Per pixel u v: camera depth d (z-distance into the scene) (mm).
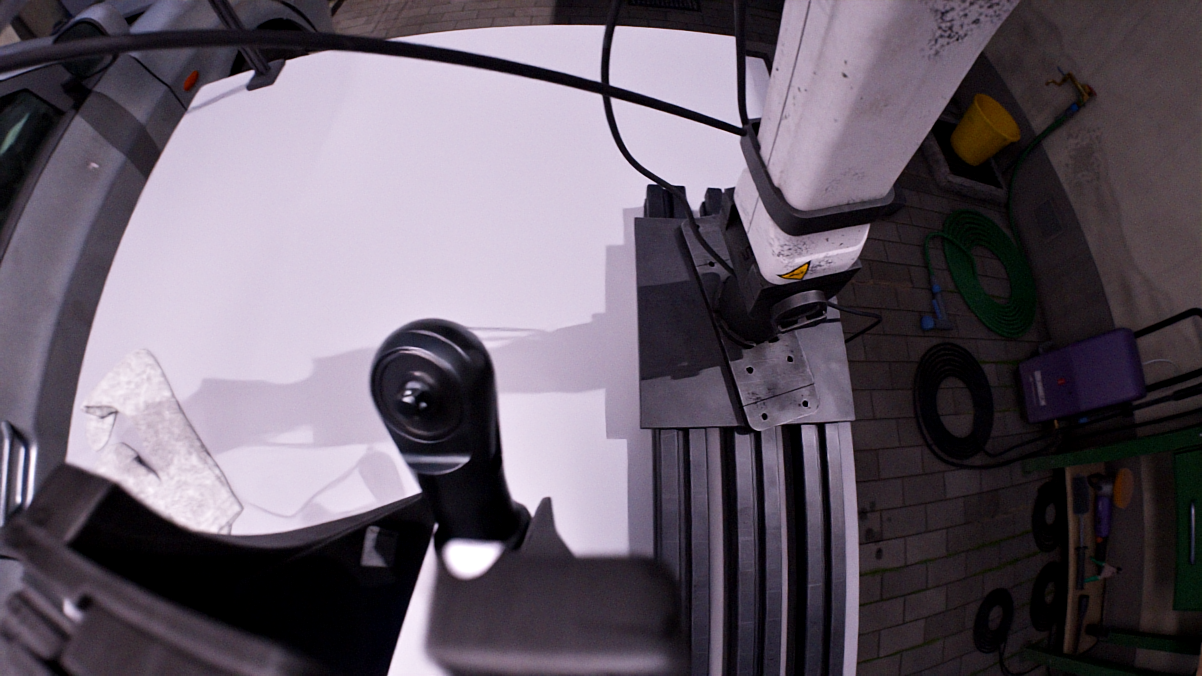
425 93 502
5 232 303
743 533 312
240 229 431
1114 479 859
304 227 432
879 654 988
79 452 324
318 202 443
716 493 360
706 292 357
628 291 417
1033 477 1164
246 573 53
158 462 328
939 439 1200
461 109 492
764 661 278
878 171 137
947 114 1767
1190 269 636
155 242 425
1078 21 874
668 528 312
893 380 1273
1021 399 1241
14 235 323
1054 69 1101
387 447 361
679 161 472
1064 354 1041
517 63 100
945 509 1135
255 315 396
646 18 1828
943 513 1130
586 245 432
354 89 508
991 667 935
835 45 91
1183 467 510
